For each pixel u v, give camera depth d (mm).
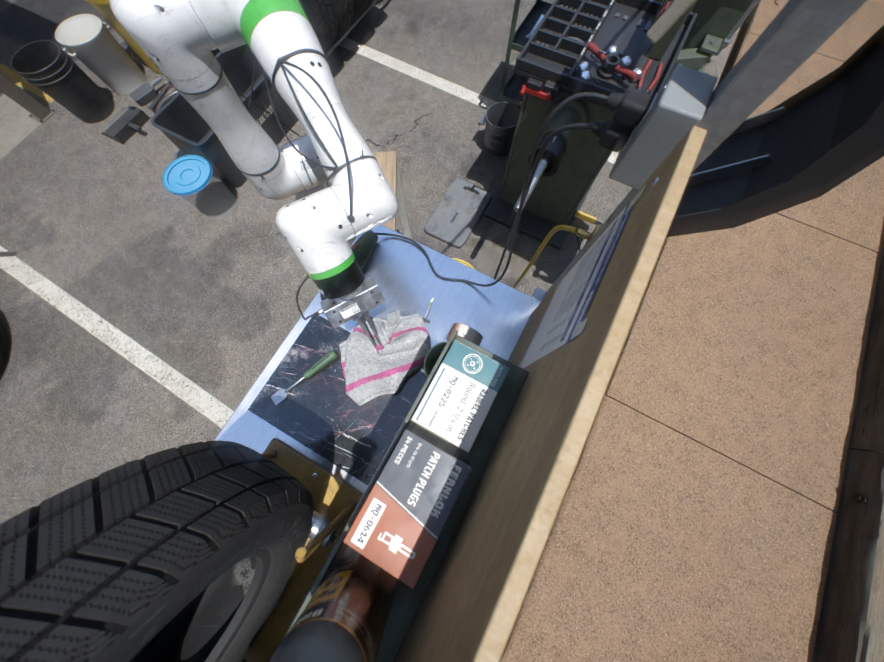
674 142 378
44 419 1700
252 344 1803
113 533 314
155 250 1988
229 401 1713
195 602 661
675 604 1344
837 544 1392
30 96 2213
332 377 863
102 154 2214
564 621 1333
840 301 1722
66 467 1629
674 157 322
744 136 1048
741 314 1709
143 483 367
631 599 1352
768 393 1588
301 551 474
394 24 2553
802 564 1379
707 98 352
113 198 2106
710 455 1509
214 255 1971
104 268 1957
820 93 895
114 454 1644
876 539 1292
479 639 203
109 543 306
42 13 2656
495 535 271
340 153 577
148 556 309
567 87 1233
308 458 807
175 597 316
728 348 1657
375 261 965
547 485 224
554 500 221
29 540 294
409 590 411
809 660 1284
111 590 281
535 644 1313
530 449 297
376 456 804
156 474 383
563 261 1924
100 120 2296
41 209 2089
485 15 2567
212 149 1839
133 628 283
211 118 693
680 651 1299
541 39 1297
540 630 1326
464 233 1953
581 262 530
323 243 588
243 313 1858
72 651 250
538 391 377
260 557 522
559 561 1395
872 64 777
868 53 804
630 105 386
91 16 2124
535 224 1961
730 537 1412
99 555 297
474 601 242
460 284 939
